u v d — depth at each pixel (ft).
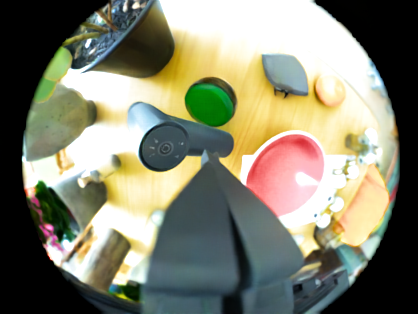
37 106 0.182
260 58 0.550
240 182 0.189
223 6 0.974
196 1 1.805
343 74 2.252
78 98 0.429
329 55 2.110
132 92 0.623
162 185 0.826
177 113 0.670
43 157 0.295
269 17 0.992
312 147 0.530
